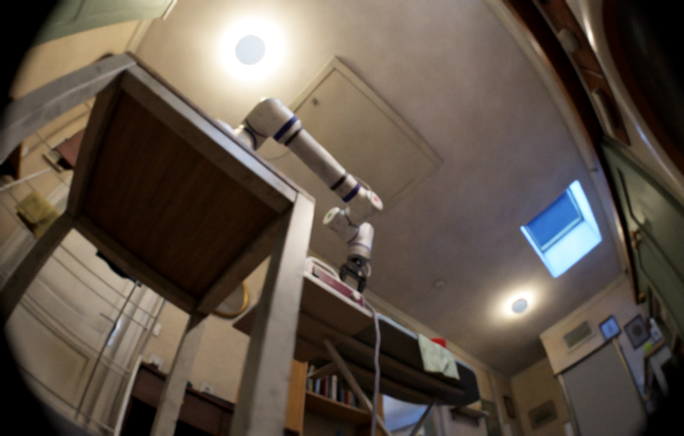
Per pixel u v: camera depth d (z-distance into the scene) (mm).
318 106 2336
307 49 2098
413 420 5758
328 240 3057
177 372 542
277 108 1223
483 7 1863
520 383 4704
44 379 885
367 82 2243
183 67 2113
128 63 380
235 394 1688
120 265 603
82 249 1505
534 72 2113
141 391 1046
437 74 2191
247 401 255
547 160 2551
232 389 1697
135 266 613
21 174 1227
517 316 3798
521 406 4387
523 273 3342
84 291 1381
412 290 3444
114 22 958
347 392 2063
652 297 871
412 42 2061
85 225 551
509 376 4828
